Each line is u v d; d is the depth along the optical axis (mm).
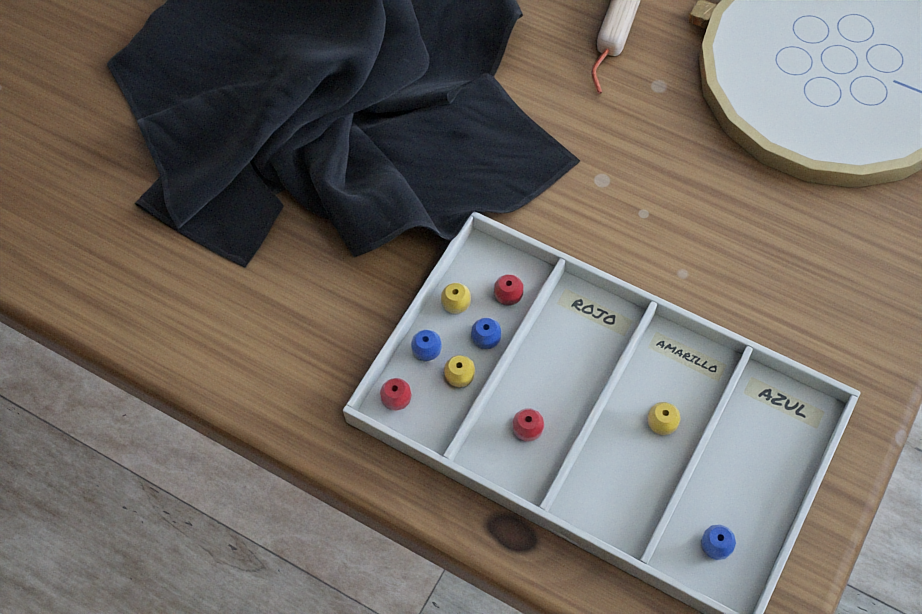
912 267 744
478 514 680
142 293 753
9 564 1500
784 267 747
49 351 1635
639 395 706
